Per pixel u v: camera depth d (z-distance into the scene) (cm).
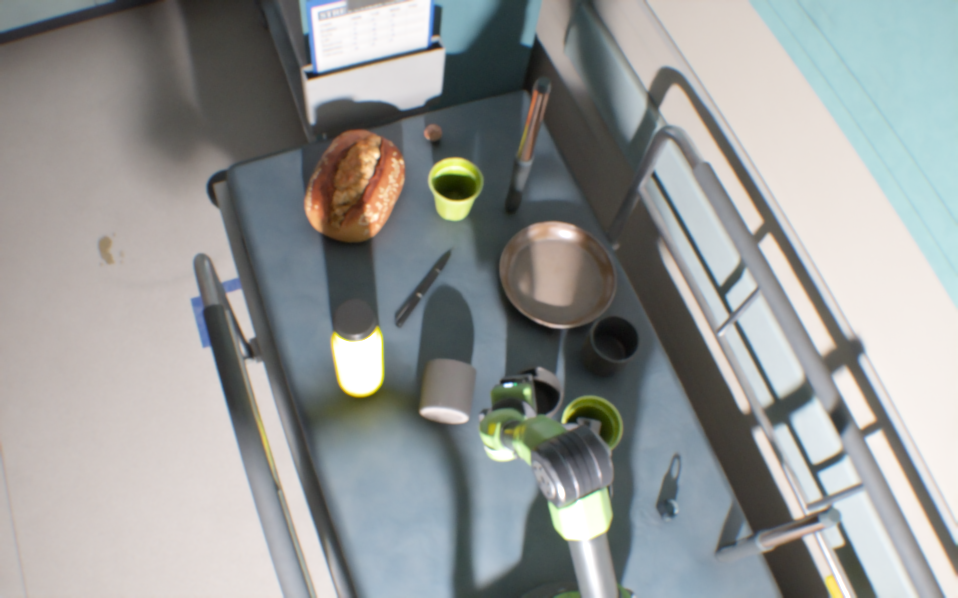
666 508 116.1
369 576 111.6
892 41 79.2
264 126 233.2
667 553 116.7
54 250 209.6
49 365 195.4
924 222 83.0
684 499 120.5
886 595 110.4
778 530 96.5
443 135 145.9
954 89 73.5
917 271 91.1
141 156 225.1
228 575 178.3
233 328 117.6
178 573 177.2
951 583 99.0
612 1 141.0
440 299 131.4
